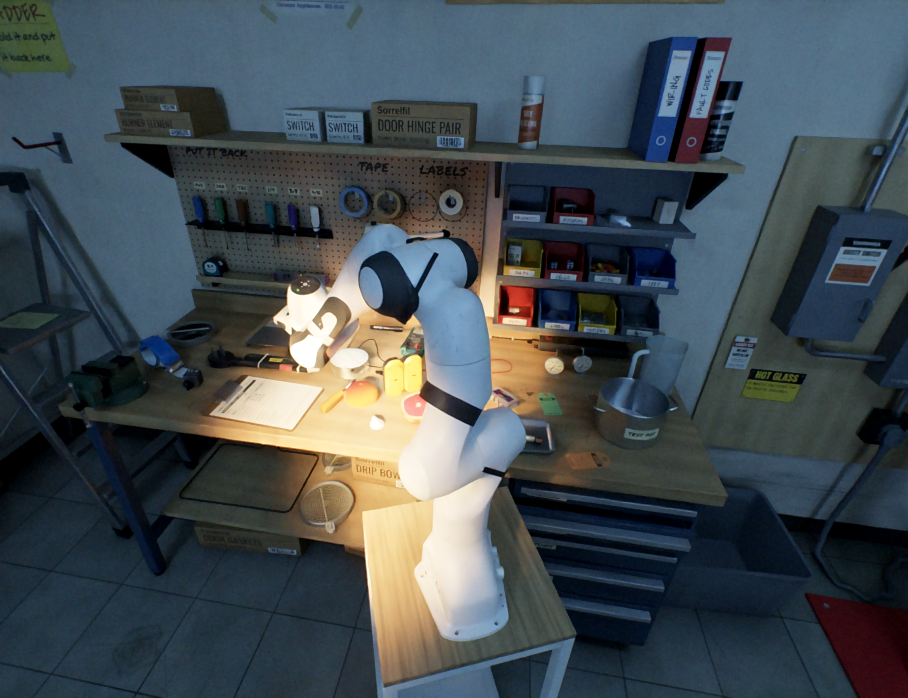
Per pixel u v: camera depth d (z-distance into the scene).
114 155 1.841
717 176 1.365
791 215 1.539
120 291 2.162
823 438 1.919
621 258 1.660
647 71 1.375
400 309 0.729
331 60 1.554
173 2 1.546
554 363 1.656
